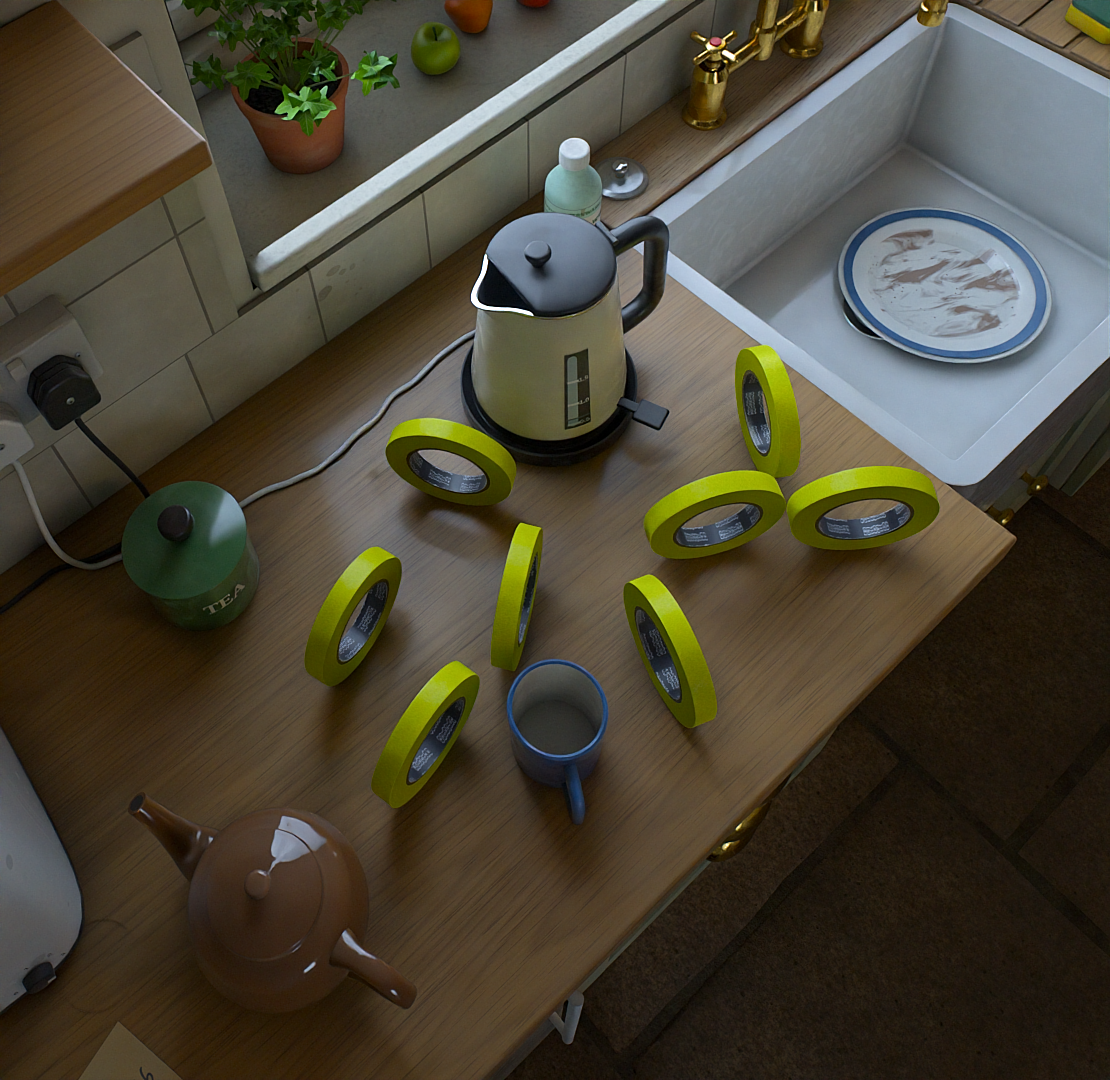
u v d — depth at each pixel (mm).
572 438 1133
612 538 1099
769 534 1084
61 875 921
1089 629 1878
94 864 976
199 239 1041
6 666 1092
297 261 1150
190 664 1072
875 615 1026
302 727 1025
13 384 947
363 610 1055
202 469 1198
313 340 1257
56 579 1141
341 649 1031
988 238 1529
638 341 1231
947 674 1861
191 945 857
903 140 1664
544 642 1046
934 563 1049
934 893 1679
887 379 1440
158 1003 908
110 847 983
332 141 1175
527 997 882
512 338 1042
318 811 981
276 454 1198
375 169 1194
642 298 1167
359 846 960
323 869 850
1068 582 1927
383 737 1012
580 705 991
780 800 1777
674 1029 1616
